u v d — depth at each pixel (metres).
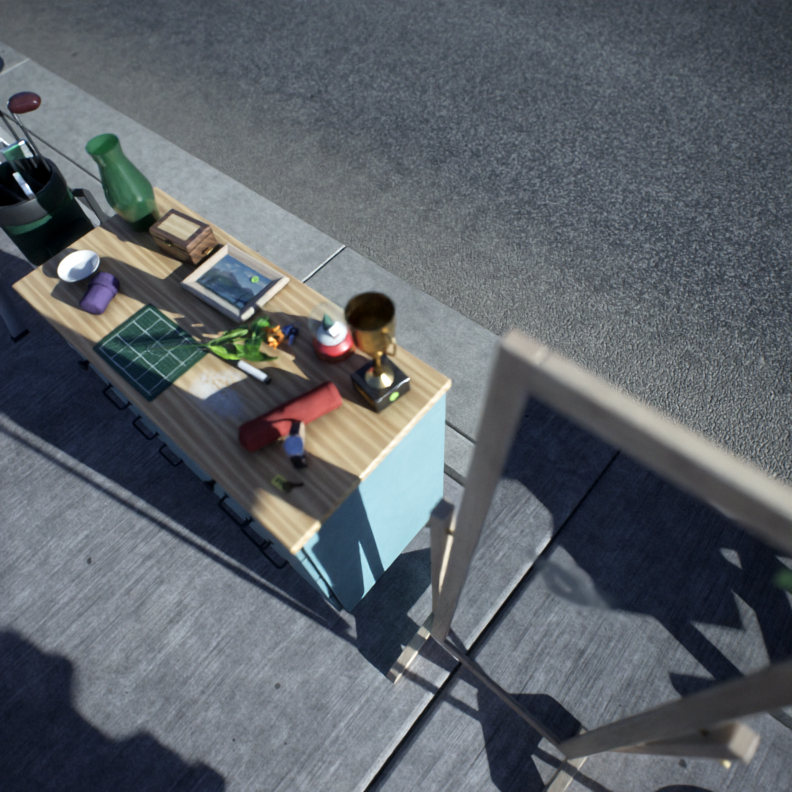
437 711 1.637
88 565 1.961
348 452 1.139
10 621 1.884
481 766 1.559
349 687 1.690
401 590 1.822
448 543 1.091
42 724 1.713
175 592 1.885
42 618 1.880
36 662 1.808
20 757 1.672
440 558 1.123
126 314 1.391
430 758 1.579
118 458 2.173
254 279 1.387
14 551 2.013
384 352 1.050
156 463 2.146
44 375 2.419
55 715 1.723
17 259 2.821
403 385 1.164
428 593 1.810
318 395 1.149
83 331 1.375
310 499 1.094
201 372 1.277
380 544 1.545
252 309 1.336
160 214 1.576
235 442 1.175
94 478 2.137
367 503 1.270
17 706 1.746
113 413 2.284
